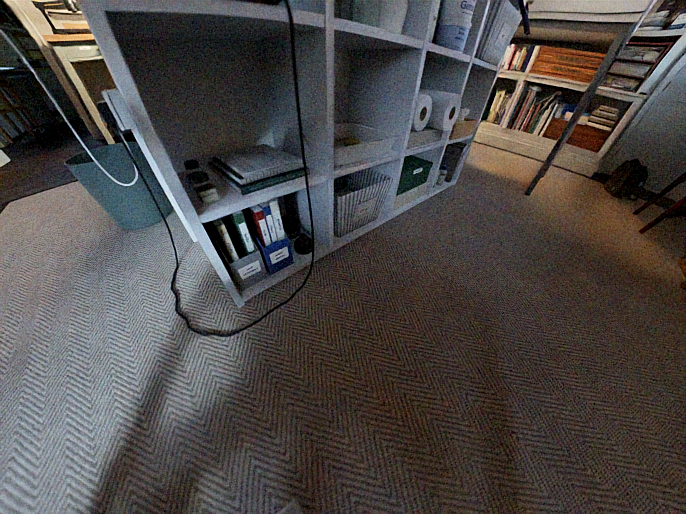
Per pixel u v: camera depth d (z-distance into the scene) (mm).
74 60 1375
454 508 311
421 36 494
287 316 569
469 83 951
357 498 321
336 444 375
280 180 487
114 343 486
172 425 379
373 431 392
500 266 747
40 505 271
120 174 684
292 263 671
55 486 289
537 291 664
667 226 1103
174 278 644
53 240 770
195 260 712
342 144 748
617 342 530
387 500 320
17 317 511
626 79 1265
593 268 762
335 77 677
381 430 393
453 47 623
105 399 397
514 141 2001
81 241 769
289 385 446
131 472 320
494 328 562
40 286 597
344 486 332
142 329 519
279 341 517
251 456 355
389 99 647
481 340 535
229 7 247
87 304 561
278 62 468
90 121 1941
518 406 423
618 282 710
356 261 736
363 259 745
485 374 473
